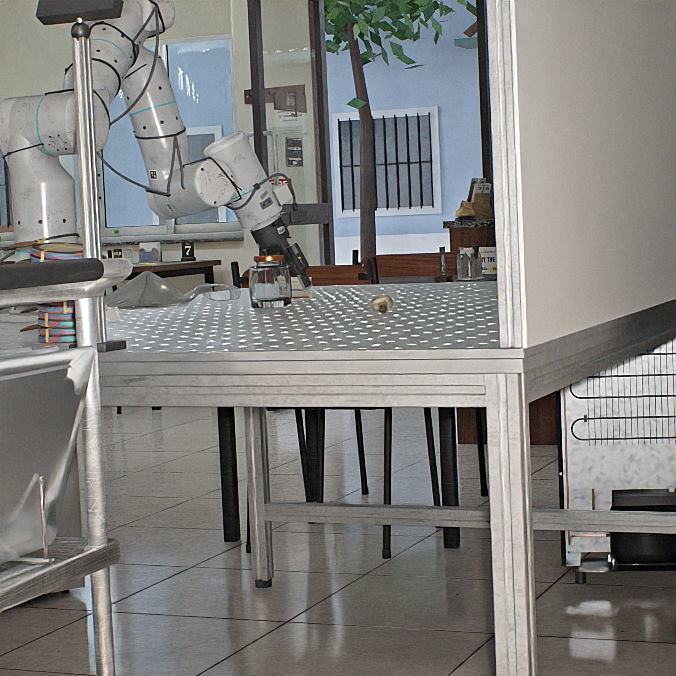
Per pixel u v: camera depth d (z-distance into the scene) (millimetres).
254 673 3483
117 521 5358
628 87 2604
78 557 1984
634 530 3901
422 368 2103
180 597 4225
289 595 4193
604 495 4280
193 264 8845
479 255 5003
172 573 4520
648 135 2741
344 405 2160
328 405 2168
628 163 2596
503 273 2051
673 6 2958
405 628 3806
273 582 4352
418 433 7179
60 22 2307
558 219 2196
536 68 2105
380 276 5576
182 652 3680
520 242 2039
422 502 5458
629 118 2608
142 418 8200
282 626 3876
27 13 9501
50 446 1977
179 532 5119
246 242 9151
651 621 3767
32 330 2873
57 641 3828
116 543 2067
